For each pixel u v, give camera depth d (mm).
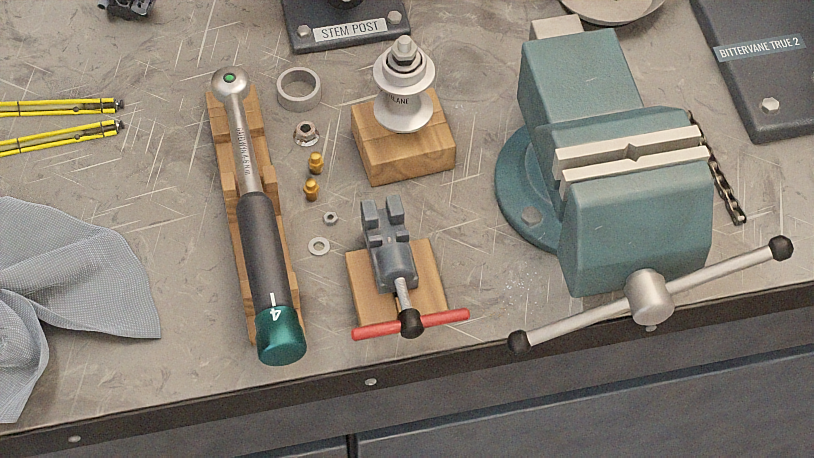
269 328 937
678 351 1102
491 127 1113
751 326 1093
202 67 1141
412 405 1077
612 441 1228
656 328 1041
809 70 1124
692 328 1054
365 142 1065
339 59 1148
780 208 1074
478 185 1082
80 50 1149
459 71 1143
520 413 1135
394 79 1005
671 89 1137
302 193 1075
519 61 1150
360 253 1027
